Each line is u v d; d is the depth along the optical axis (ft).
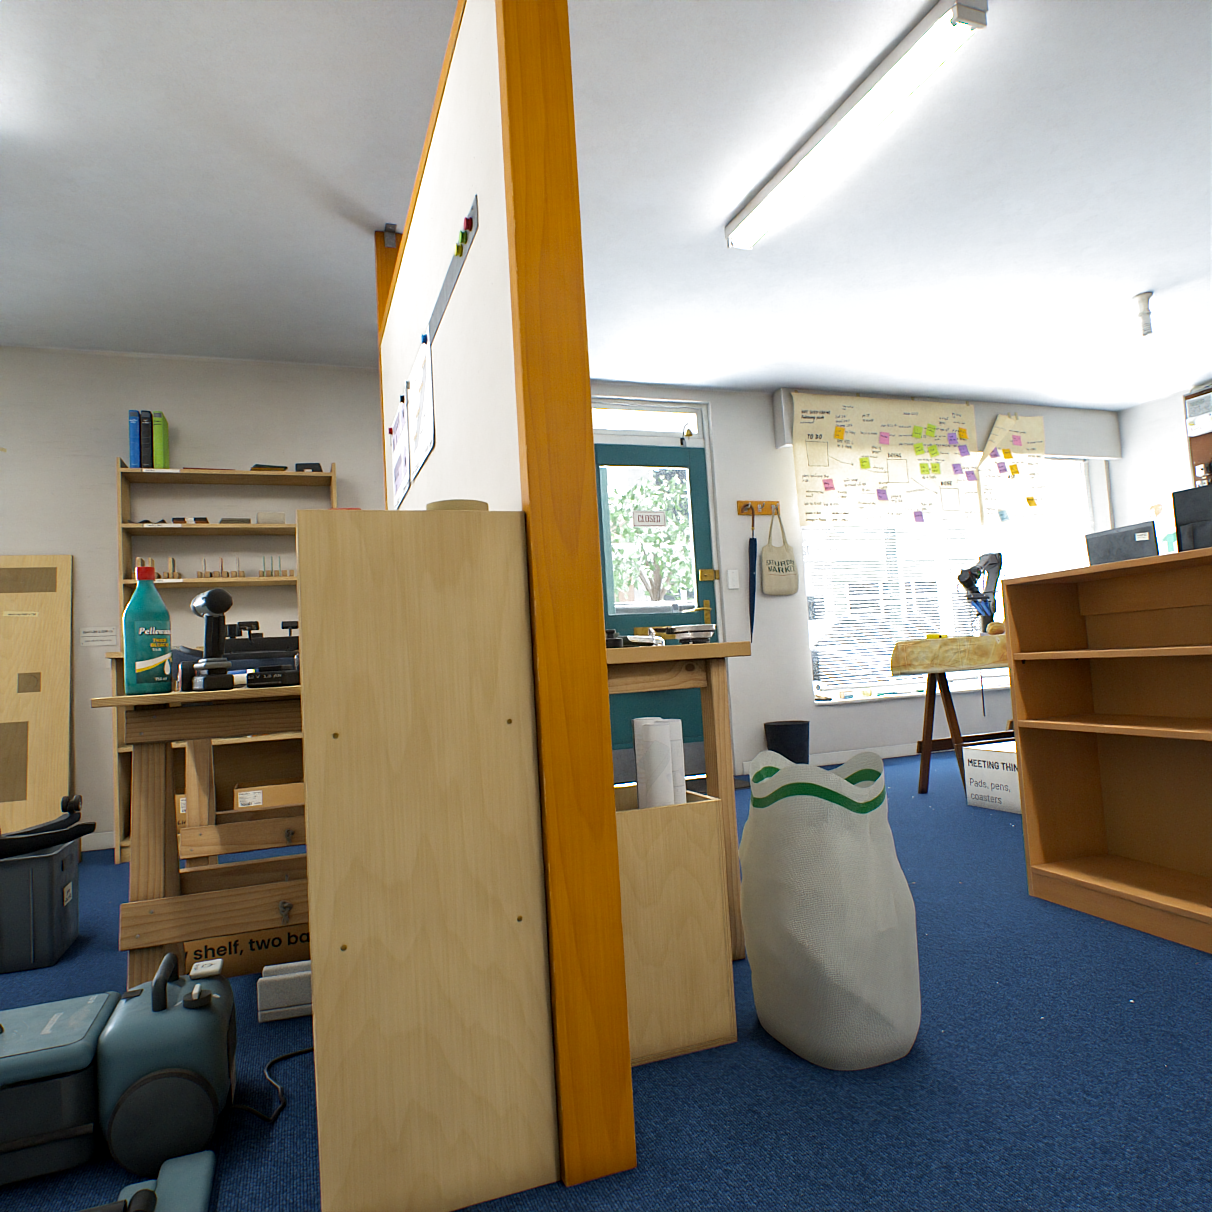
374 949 3.702
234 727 5.932
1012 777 11.552
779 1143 4.092
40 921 7.402
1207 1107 4.170
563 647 4.051
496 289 4.582
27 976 7.198
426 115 8.283
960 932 6.919
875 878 4.860
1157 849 7.529
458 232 5.517
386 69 7.619
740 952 6.609
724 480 17.269
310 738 3.683
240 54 7.327
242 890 5.620
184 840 8.111
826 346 15.251
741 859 5.500
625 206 10.162
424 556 3.921
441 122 5.965
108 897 9.824
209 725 5.884
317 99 7.958
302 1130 4.469
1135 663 7.674
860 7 7.215
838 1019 4.678
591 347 14.627
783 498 17.727
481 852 3.899
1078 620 8.162
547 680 4.009
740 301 13.091
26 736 12.372
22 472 12.975
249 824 8.339
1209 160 9.894
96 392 13.420
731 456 17.374
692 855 5.205
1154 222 11.327
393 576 3.864
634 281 12.184
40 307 11.861
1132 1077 4.497
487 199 4.713
